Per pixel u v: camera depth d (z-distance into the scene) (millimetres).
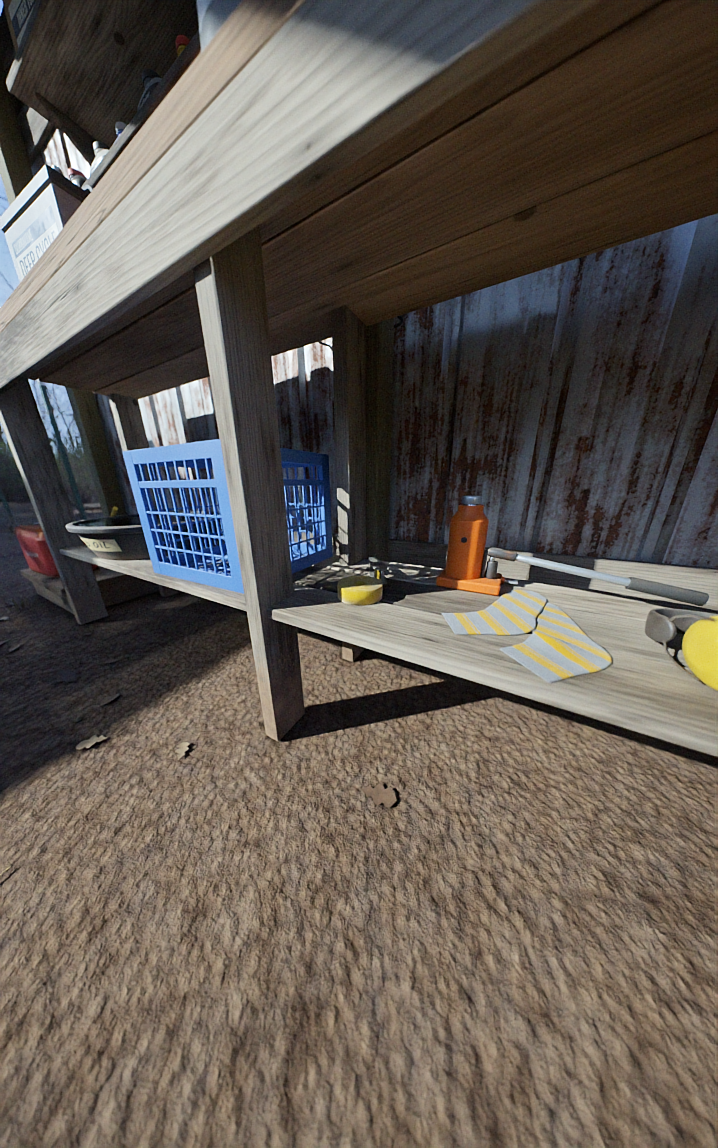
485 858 394
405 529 848
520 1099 241
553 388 604
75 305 457
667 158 309
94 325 458
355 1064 256
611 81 249
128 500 1675
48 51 707
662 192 346
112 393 1057
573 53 236
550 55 233
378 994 291
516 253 435
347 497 676
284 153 239
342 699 690
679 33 222
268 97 233
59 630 1044
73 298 454
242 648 911
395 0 181
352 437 644
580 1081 247
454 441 713
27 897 364
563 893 360
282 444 987
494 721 621
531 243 417
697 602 417
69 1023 278
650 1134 227
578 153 303
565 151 301
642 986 293
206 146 272
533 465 652
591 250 432
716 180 333
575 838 415
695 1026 272
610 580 464
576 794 474
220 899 360
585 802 462
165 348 719
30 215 575
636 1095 241
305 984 297
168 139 291
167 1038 270
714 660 266
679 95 258
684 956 311
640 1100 240
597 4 208
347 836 422
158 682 760
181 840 420
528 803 462
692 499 538
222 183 274
